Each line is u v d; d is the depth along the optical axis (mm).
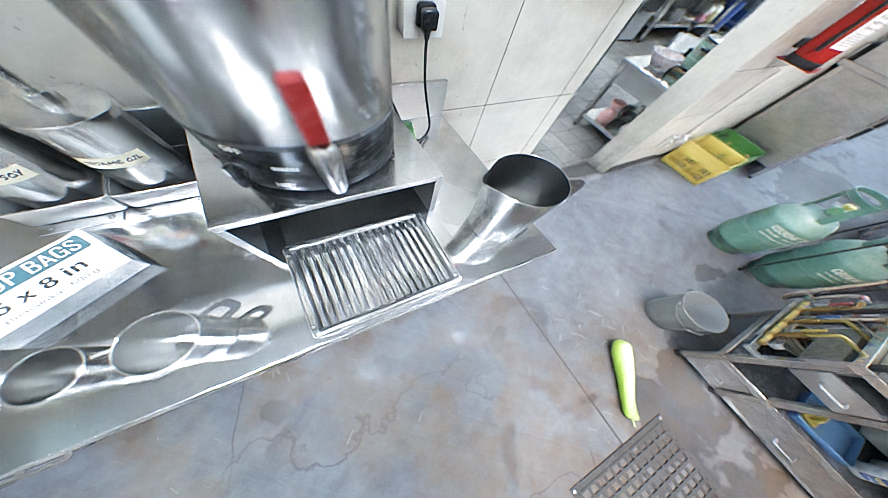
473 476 928
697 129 1844
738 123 2197
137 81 192
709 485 1024
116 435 840
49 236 363
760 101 1820
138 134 336
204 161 328
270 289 374
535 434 1024
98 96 303
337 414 957
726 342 1372
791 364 909
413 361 1089
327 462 886
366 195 348
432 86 561
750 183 2200
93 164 329
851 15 997
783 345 937
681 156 2115
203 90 180
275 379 982
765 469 1089
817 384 872
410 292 400
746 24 1081
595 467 999
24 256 346
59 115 278
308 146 188
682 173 2085
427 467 921
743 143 2119
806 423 998
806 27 1043
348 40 185
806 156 2620
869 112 1642
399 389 1029
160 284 354
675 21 3515
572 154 2013
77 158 318
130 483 792
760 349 1139
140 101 392
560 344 1225
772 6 1010
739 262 1694
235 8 139
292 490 839
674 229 1758
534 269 1417
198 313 283
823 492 1007
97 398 286
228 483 824
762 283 1628
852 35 1012
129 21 140
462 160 579
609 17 599
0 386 238
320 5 156
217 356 319
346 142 264
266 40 157
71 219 376
